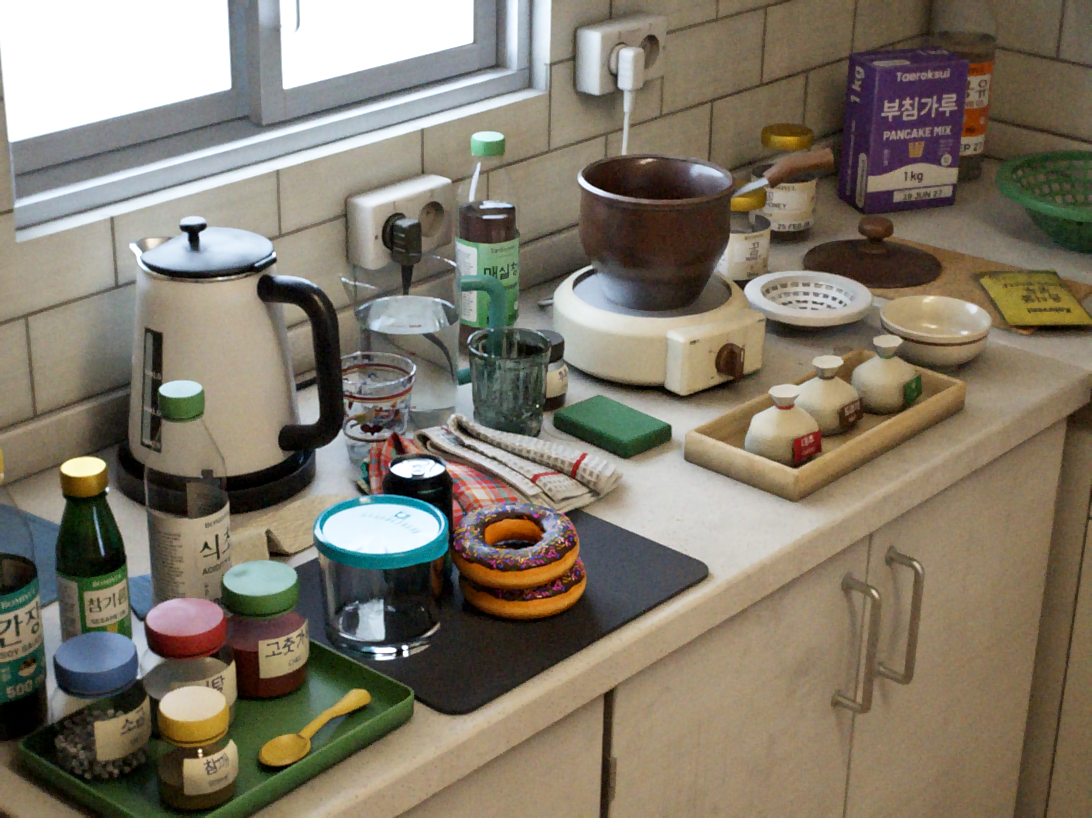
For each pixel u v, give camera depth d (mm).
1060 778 2384
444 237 2169
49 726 1472
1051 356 2190
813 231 2542
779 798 1951
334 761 1464
